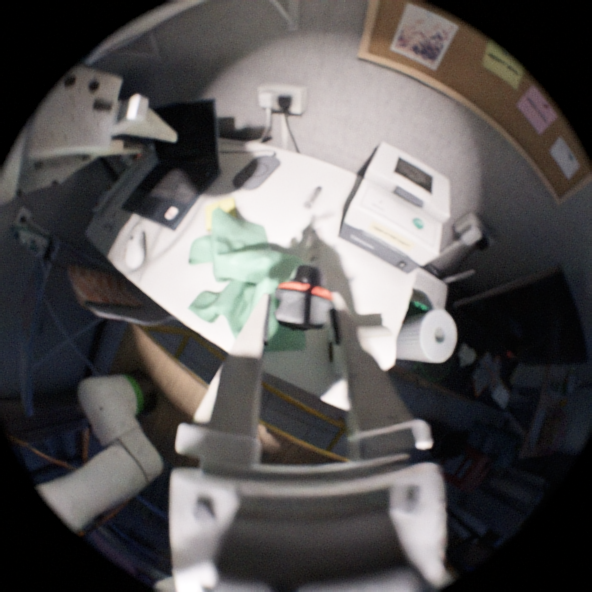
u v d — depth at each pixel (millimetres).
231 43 156
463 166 276
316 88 276
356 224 341
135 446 255
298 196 443
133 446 250
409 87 182
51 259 337
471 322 590
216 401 67
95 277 414
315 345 370
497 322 431
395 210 302
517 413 831
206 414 63
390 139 336
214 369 1052
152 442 428
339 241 418
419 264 342
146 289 384
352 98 272
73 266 340
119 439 232
